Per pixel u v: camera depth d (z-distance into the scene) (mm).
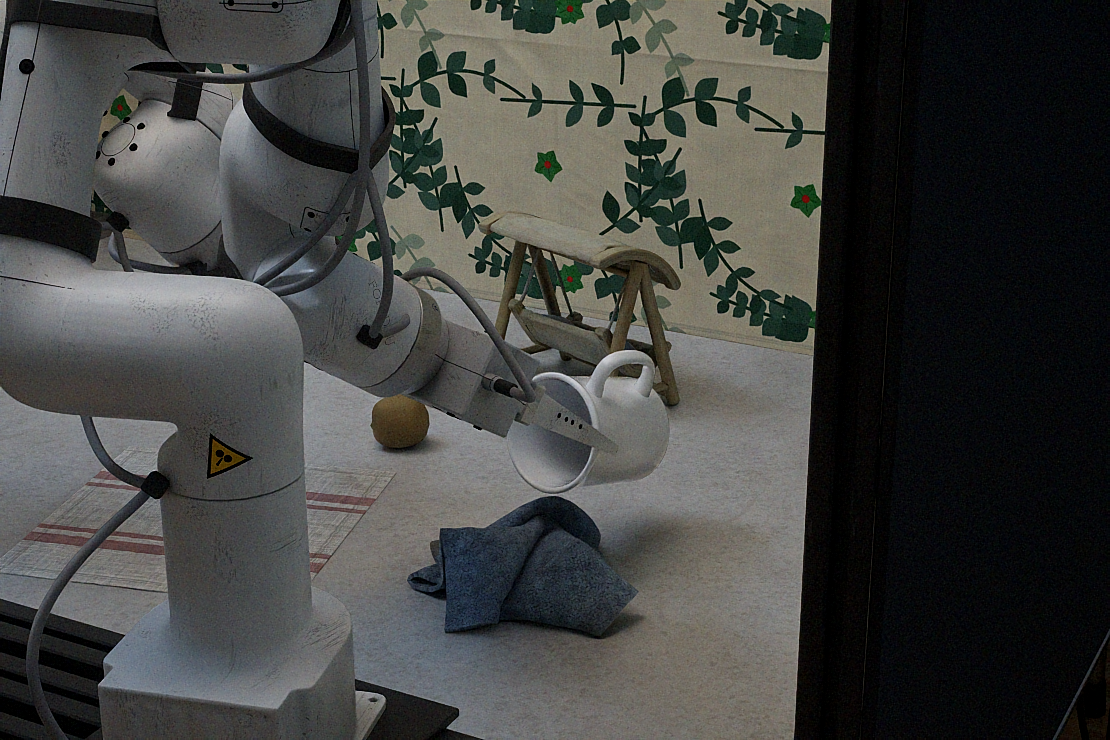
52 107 1001
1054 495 1044
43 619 963
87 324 973
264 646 1025
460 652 1279
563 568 1314
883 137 695
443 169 1954
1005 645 992
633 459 1373
